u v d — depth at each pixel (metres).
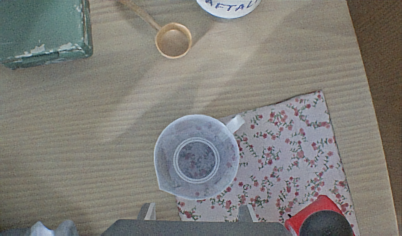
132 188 0.467
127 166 0.470
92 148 0.472
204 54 0.487
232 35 0.490
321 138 0.475
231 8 0.440
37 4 0.441
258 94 0.482
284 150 0.473
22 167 0.468
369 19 0.636
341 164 0.472
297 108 0.478
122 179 0.468
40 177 0.467
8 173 0.467
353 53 0.490
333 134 0.476
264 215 0.463
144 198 0.466
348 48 0.490
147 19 0.471
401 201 0.635
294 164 0.471
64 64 0.484
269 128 0.475
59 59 0.470
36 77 0.482
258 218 0.463
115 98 0.480
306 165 0.471
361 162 0.473
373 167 0.473
